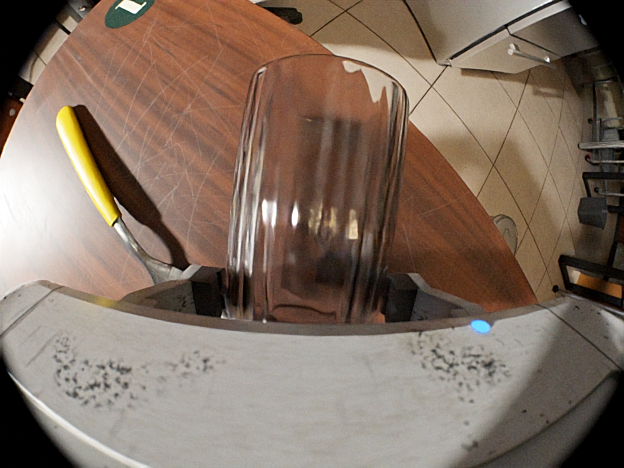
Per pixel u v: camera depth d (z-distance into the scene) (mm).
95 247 108
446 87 958
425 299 83
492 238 166
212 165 120
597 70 1286
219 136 118
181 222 120
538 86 1137
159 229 117
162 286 73
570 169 1314
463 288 165
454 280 161
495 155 1065
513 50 550
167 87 108
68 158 96
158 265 112
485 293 172
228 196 123
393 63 891
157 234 117
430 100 947
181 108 112
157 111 108
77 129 90
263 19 113
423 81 930
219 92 115
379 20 852
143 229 115
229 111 118
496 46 606
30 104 76
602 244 1769
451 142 992
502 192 1101
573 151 1321
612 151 1076
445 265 158
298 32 118
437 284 158
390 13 856
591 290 1180
